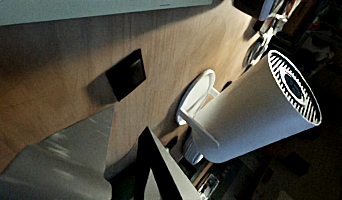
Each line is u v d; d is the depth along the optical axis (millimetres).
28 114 109
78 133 56
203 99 385
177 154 515
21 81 96
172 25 170
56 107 122
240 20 302
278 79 211
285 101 187
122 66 145
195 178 1888
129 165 282
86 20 105
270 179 2609
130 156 265
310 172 2759
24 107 105
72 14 92
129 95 179
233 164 2687
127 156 257
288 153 2924
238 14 280
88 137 58
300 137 3162
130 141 238
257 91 210
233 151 269
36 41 91
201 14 198
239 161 2728
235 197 2383
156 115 255
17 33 84
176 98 277
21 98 101
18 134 112
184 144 479
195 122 285
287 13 467
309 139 3159
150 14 141
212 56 295
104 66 134
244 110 226
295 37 1695
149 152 98
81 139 55
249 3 202
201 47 244
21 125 110
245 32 363
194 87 300
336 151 3070
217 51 300
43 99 111
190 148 459
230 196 2396
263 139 229
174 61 210
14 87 95
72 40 105
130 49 145
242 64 514
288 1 446
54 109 122
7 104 97
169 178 78
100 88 144
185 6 159
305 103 214
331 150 3069
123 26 127
